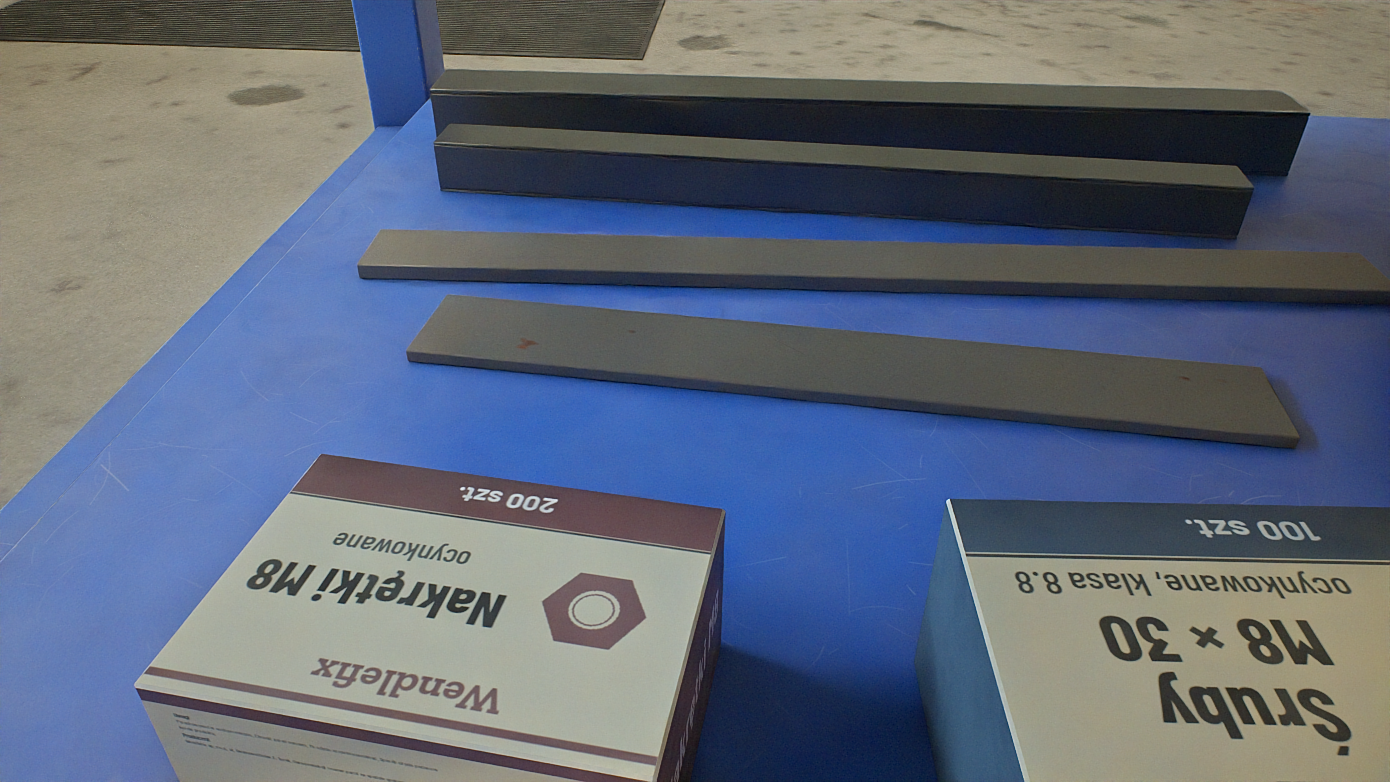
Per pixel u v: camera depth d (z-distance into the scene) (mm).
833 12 1711
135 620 310
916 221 550
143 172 1122
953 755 250
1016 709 208
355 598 245
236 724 224
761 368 418
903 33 1608
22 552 334
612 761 208
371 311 465
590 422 396
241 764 233
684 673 229
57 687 289
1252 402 401
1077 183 527
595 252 499
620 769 206
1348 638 224
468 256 494
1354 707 209
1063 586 236
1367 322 465
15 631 306
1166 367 421
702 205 561
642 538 263
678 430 392
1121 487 366
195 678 225
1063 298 481
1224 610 231
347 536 263
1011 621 227
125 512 350
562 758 208
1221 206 525
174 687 222
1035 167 537
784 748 274
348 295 477
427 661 229
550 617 240
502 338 435
